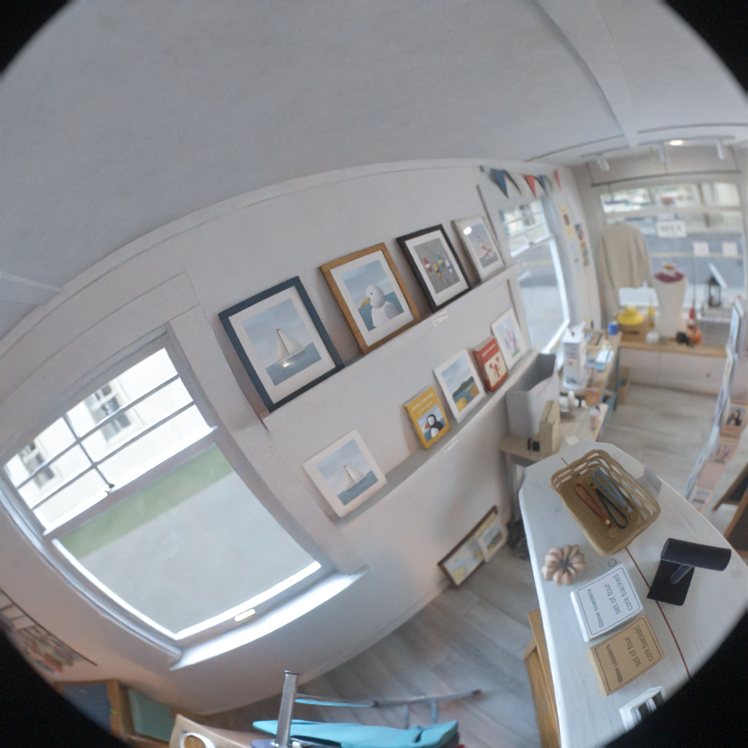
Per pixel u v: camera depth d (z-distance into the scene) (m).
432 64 0.310
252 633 0.706
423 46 0.253
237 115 0.308
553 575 0.366
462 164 1.085
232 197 0.639
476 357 1.195
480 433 1.293
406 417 1.030
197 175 0.430
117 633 0.387
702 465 0.539
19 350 0.345
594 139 0.915
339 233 0.835
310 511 0.835
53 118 0.079
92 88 0.090
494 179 1.252
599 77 0.272
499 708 0.443
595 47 0.166
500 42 0.235
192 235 0.614
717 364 1.086
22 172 0.094
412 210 0.974
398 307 0.916
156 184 0.367
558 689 0.139
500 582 1.223
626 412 1.825
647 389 1.854
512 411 1.326
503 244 1.265
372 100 0.413
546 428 1.090
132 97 0.147
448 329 1.107
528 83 0.385
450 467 1.199
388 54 0.266
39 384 0.383
